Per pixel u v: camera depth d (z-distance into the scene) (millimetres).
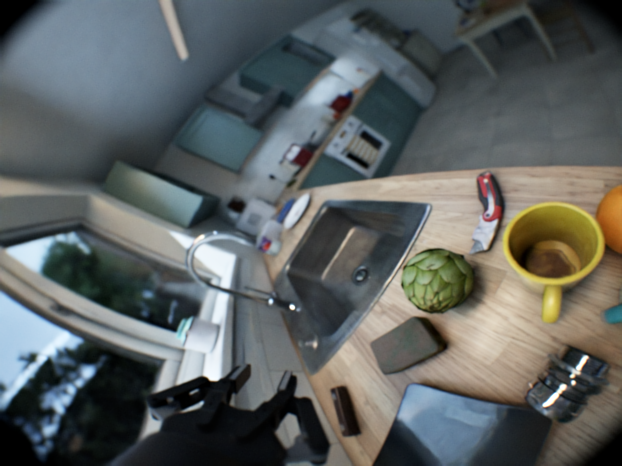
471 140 1220
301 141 2130
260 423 67
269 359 348
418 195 362
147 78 693
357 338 299
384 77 1702
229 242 1212
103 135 705
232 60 1346
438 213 299
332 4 1472
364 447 131
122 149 969
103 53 293
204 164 1826
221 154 1599
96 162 778
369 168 1837
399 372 198
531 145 735
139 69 575
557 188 132
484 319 157
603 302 55
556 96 526
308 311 489
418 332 194
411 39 1816
